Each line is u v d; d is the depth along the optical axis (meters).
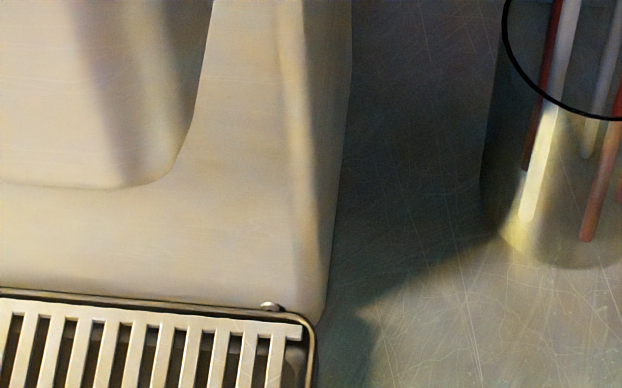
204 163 0.469
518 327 0.587
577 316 0.589
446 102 0.643
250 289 0.551
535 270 0.600
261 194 0.484
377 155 0.630
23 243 0.537
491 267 0.601
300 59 0.418
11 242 0.537
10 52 0.189
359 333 0.587
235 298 0.559
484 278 0.598
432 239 0.608
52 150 0.211
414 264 0.603
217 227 0.508
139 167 0.216
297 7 0.396
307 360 0.574
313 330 0.556
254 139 0.453
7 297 0.571
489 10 0.668
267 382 0.543
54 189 0.496
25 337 0.554
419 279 0.599
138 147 0.211
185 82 0.214
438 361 0.580
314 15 0.425
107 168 0.215
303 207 0.492
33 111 0.202
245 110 0.438
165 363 0.548
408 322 0.589
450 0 0.672
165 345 0.552
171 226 0.511
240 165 0.468
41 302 0.562
